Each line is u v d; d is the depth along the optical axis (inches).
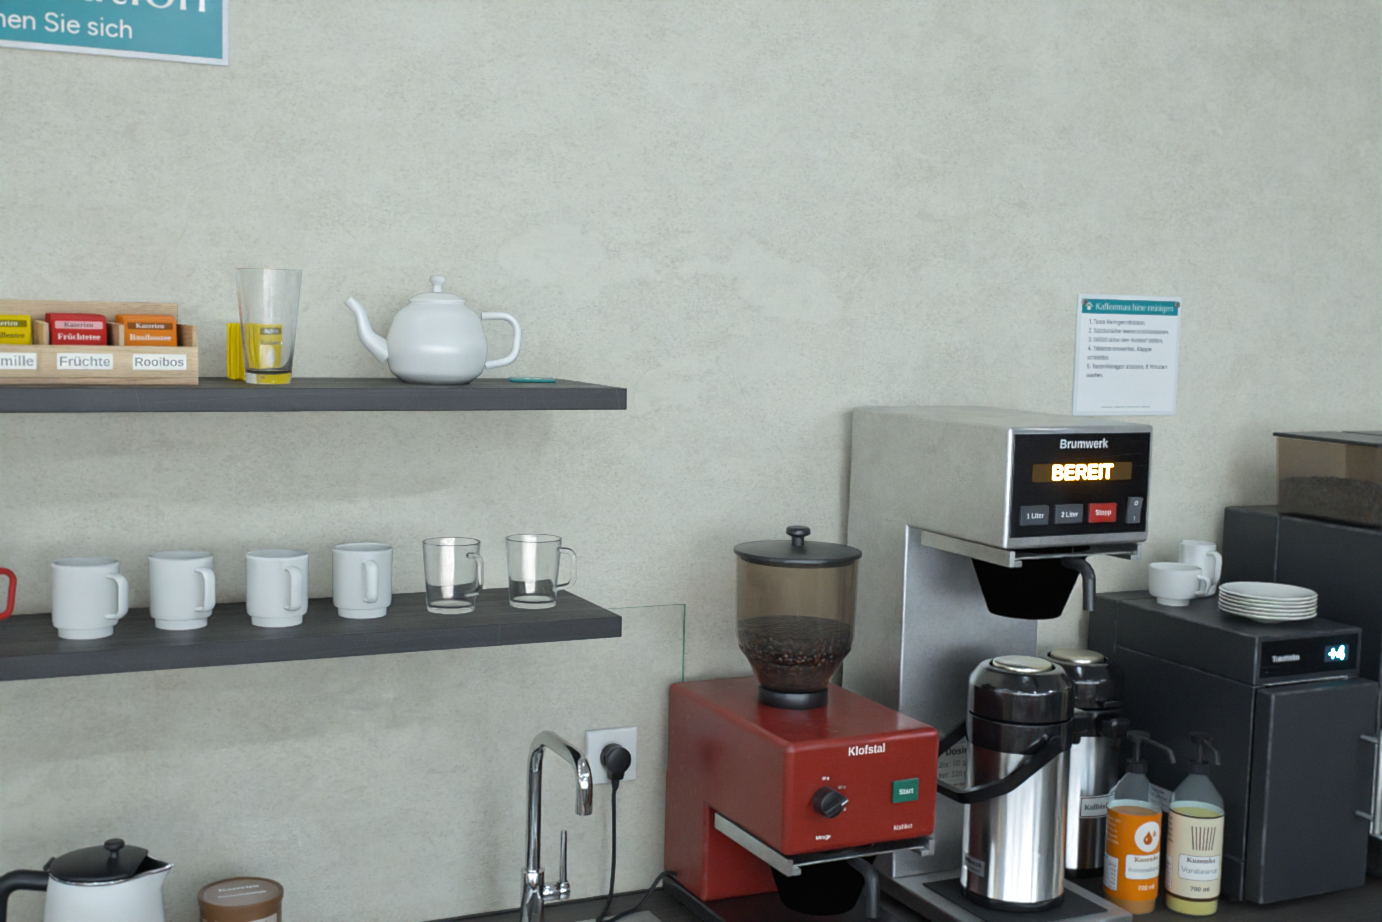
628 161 91.66
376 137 85.31
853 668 98.63
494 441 89.81
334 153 84.43
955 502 88.66
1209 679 97.89
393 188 85.97
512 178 88.78
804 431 98.39
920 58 99.40
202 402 73.20
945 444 89.42
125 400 71.75
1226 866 96.89
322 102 83.91
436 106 86.54
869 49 97.77
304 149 83.74
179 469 82.58
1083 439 86.32
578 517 92.46
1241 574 110.76
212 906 79.04
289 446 84.90
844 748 83.08
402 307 81.95
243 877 82.79
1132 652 104.05
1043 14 103.06
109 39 78.97
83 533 80.86
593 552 93.08
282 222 83.62
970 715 91.08
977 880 90.94
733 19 93.64
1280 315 114.39
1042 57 103.35
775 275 96.48
